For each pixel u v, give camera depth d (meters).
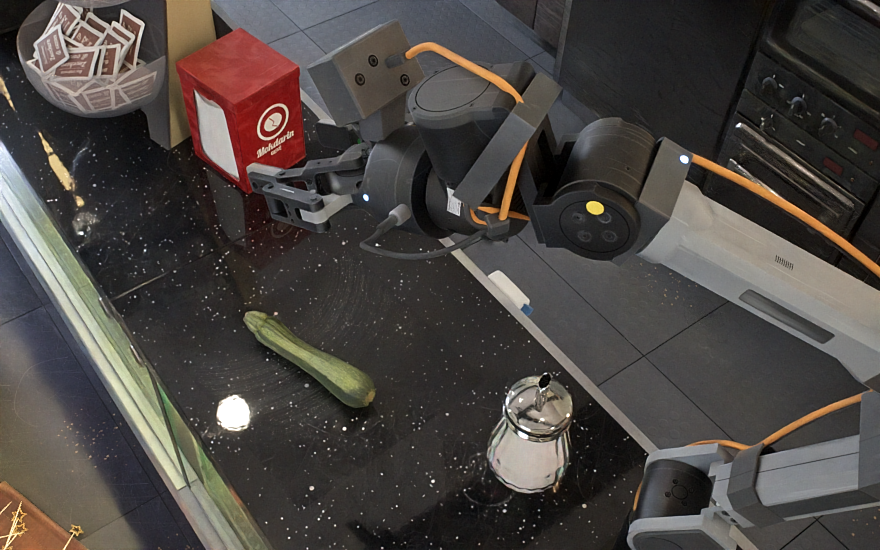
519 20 3.007
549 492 0.991
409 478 0.996
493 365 1.089
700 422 2.136
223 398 1.050
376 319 1.125
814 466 0.727
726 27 2.091
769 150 2.133
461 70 0.600
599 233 0.586
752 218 2.275
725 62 2.137
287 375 1.072
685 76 2.256
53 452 2.039
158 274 1.158
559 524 0.969
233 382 1.064
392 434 1.028
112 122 1.327
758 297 0.593
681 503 0.820
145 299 1.133
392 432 1.030
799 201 2.132
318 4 3.087
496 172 0.581
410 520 0.966
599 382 2.195
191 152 1.295
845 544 1.964
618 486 0.998
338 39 2.974
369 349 1.098
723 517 0.792
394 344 1.103
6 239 2.413
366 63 0.637
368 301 1.142
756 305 0.599
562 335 2.277
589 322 2.304
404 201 0.648
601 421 1.047
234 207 1.233
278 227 1.213
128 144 1.301
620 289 2.372
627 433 1.038
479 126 0.573
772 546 1.955
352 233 1.210
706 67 2.190
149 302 1.131
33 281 2.331
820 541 1.966
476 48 2.967
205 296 1.139
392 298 1.146
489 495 0.986
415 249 1.197
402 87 0.656
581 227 0.587
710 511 0.794
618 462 1.015
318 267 1.173
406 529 0.960
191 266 1.168
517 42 2.993
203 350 1.090
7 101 1.348
